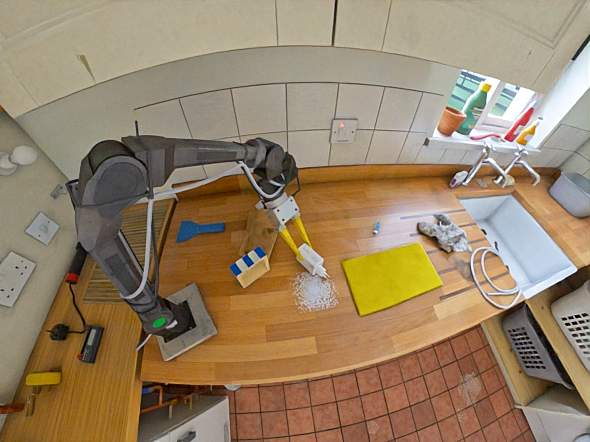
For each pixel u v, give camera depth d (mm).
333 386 981
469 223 608
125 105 410
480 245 545
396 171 736
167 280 499
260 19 144
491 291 439
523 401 685
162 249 588
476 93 542
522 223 718
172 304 366
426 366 992
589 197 528
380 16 145
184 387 954
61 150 444
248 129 545
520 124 604
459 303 431
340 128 567
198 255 553
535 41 142
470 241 557
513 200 759
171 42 145
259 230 529
